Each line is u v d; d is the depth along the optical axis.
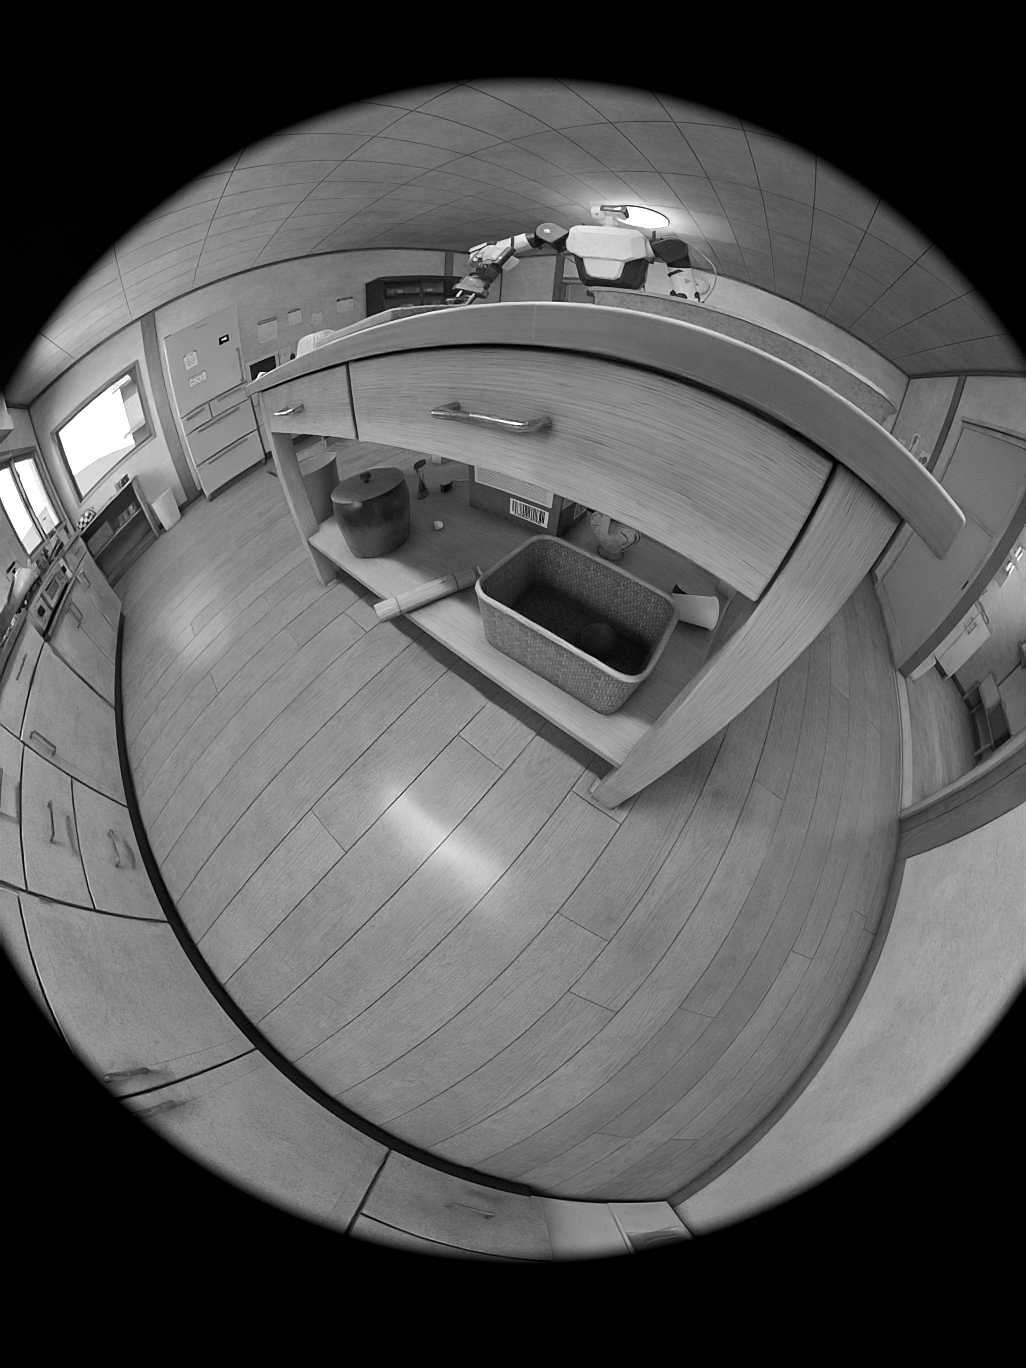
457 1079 0.320
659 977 0.518
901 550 1.221
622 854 0.711
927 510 0.062
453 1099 0.266
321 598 1.100
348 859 0.654
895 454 0.063
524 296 2.708
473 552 0.902
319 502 1.104
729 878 0.658
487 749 0.845
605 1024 0.446
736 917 0.591
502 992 0.505
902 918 0.312
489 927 0.602
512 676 0.693
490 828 0.737
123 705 0.724
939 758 0.789
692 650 0.762
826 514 0.145
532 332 0.154
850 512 0.128
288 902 0.553
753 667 0.277
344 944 0.529
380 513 0.761
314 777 0.756
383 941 0.550
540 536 0.707
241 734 0.786
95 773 0.329
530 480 0.302
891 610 1.311
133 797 0.533
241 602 1.085
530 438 0.265
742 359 0.096
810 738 0.891
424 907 0.615
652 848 0.718
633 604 0.700
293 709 0.855
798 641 0.224
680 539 0.249
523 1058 0.383
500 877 0.691
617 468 0.239
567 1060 0.377
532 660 0.660
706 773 0.828
